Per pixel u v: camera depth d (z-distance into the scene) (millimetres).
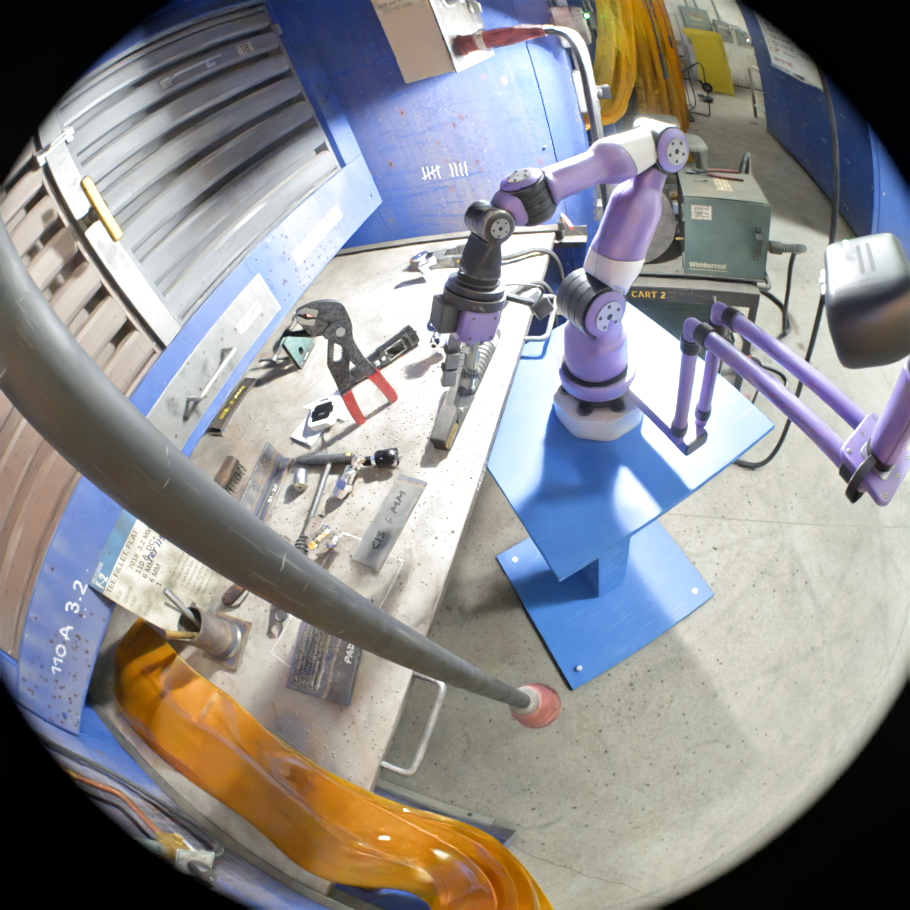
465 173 962
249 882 261
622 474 625
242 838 365
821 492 1234
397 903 347
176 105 495
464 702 1241
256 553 106
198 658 578
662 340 756
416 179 1011
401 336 842
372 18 646
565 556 578
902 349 123
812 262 1916
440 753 1149
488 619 1395
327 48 728
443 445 677
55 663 373
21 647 313
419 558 593
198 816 381
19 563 360
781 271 1943
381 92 821
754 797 713
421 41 497
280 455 777
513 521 1591
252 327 758
